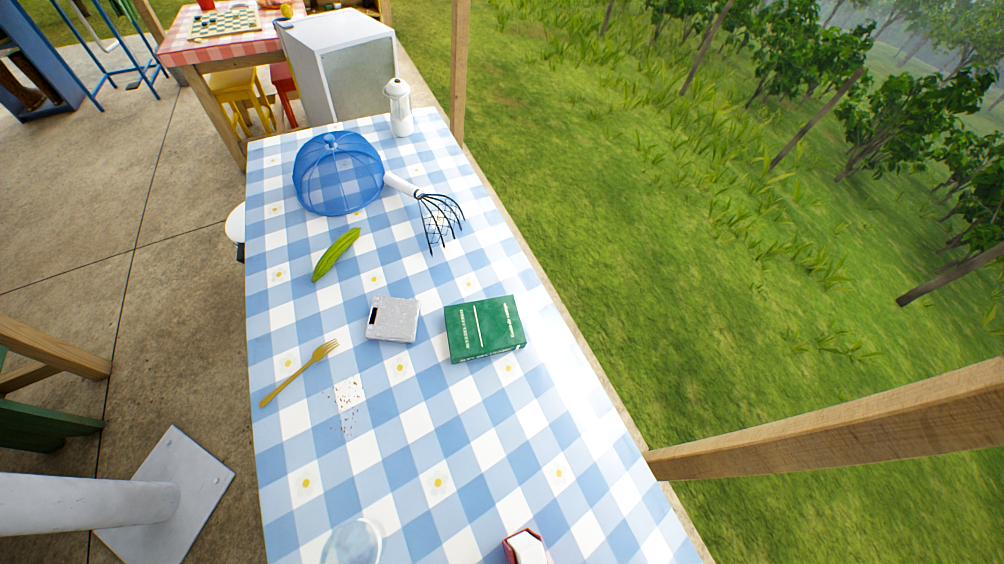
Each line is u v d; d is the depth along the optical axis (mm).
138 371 1060
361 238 778
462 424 587
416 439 554
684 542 534
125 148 1685
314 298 661
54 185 1415
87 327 1086
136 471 891
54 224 1290
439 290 742
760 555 1186
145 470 893
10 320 701
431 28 3824
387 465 520
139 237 1376
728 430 1507
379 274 731
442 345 668
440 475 530
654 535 534
